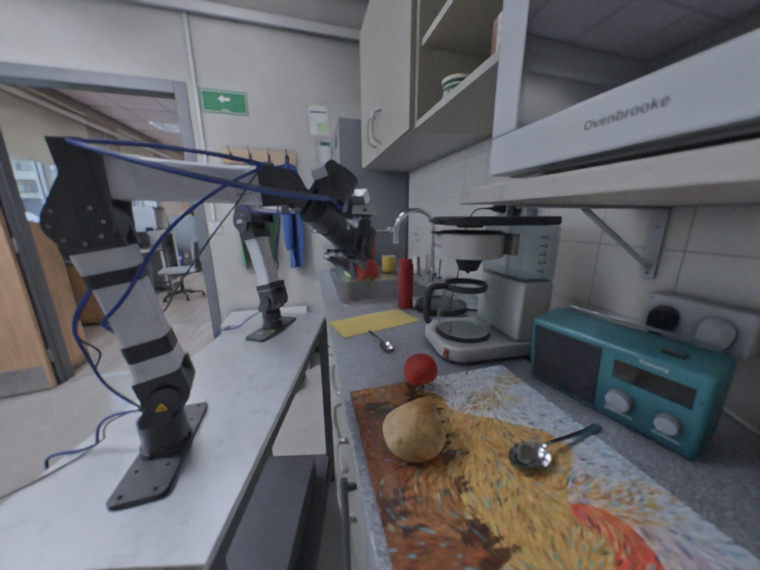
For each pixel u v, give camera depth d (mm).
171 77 1779
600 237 617
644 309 509
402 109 919
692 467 347
